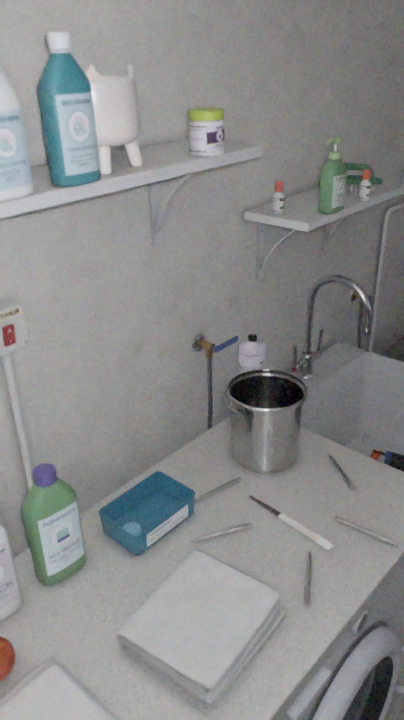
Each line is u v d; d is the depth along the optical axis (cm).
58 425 131.5
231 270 160.5
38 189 91.1
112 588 115.4
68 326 125.4
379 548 122.5
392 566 118.7
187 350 156.9
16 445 124.7
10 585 108.2
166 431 160.5
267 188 161.5
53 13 103.2
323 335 210.1
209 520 130.8
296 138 164.4
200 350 160.0
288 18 147.5
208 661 96.0
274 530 127.7
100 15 109.8
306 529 126.6
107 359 136.5
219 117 110.4
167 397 156.5
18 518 131.1
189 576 111.2
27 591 115.4
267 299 177.5
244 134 148.2
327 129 174.1
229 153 116.1
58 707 94.7
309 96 163.1
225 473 144.8
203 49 130.3
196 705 94.8
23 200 86.7
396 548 122.4
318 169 176.8
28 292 115.8
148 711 94.4
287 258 178.8
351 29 168.1
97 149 93.3
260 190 159.5
